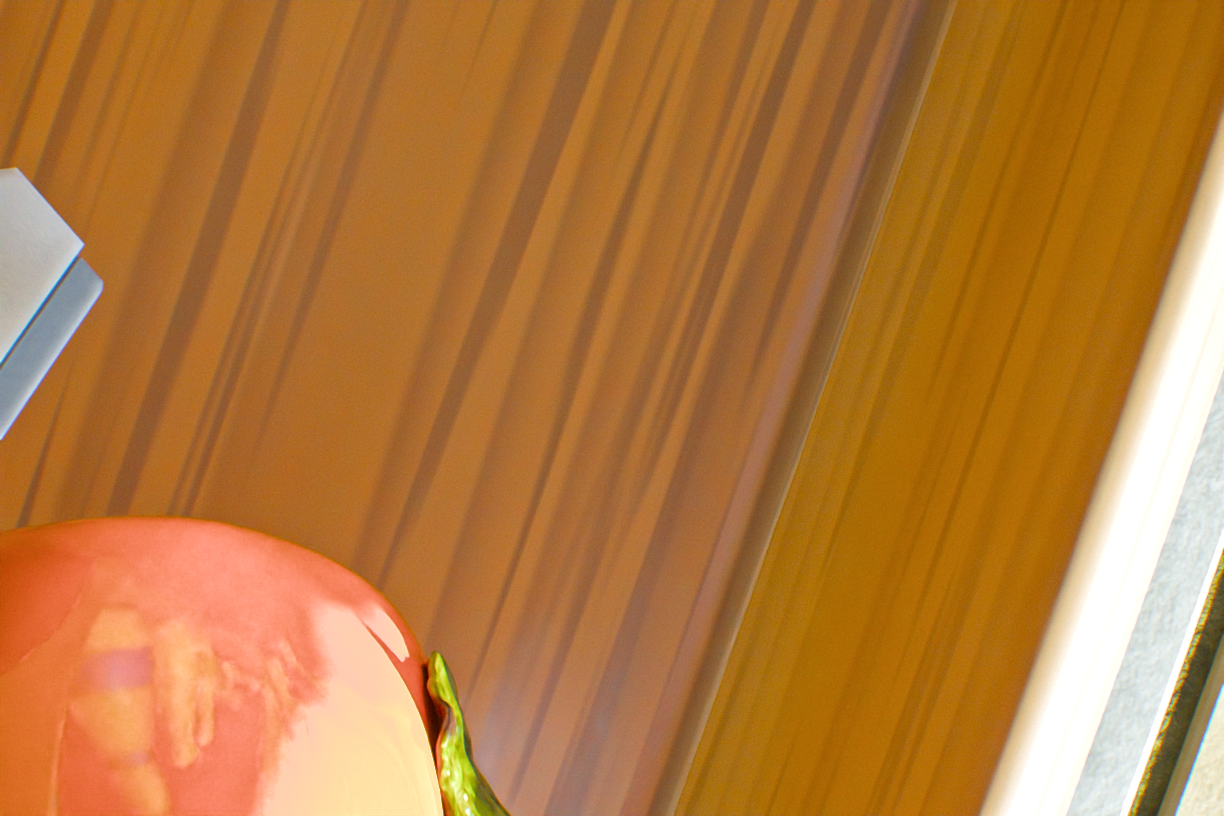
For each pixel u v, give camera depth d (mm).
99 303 168
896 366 223
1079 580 205
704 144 174
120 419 169
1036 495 208
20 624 104
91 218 167
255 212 169
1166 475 208
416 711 109
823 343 177
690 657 177
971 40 226
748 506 177
